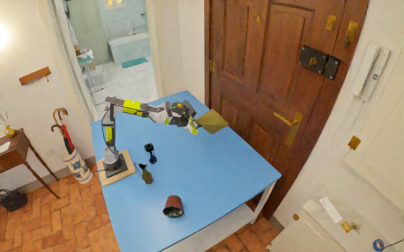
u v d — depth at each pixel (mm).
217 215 856
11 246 1122
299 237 906
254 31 968
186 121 944
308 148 926
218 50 1330
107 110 746
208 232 1288
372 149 489
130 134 1297
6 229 1236
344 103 682
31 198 1582
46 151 1583
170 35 1710
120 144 1219
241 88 1277
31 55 1078
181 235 777
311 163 959
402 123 378
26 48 1023
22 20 893
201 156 1147
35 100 1281
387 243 587
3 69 972
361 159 536
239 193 949
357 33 509
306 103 864
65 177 1860
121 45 4398
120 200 900
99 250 1300
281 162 1183
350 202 780
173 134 1299
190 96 1687
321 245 762
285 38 824
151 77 3824
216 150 1186
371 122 473
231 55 1236
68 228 1407
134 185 977
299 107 912
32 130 1386
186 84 2064
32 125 1365
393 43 420
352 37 530
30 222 1367
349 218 728
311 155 942
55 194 1587
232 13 1054
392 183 441
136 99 3146
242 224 1332
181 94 1716
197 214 860
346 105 676
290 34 789
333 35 609
